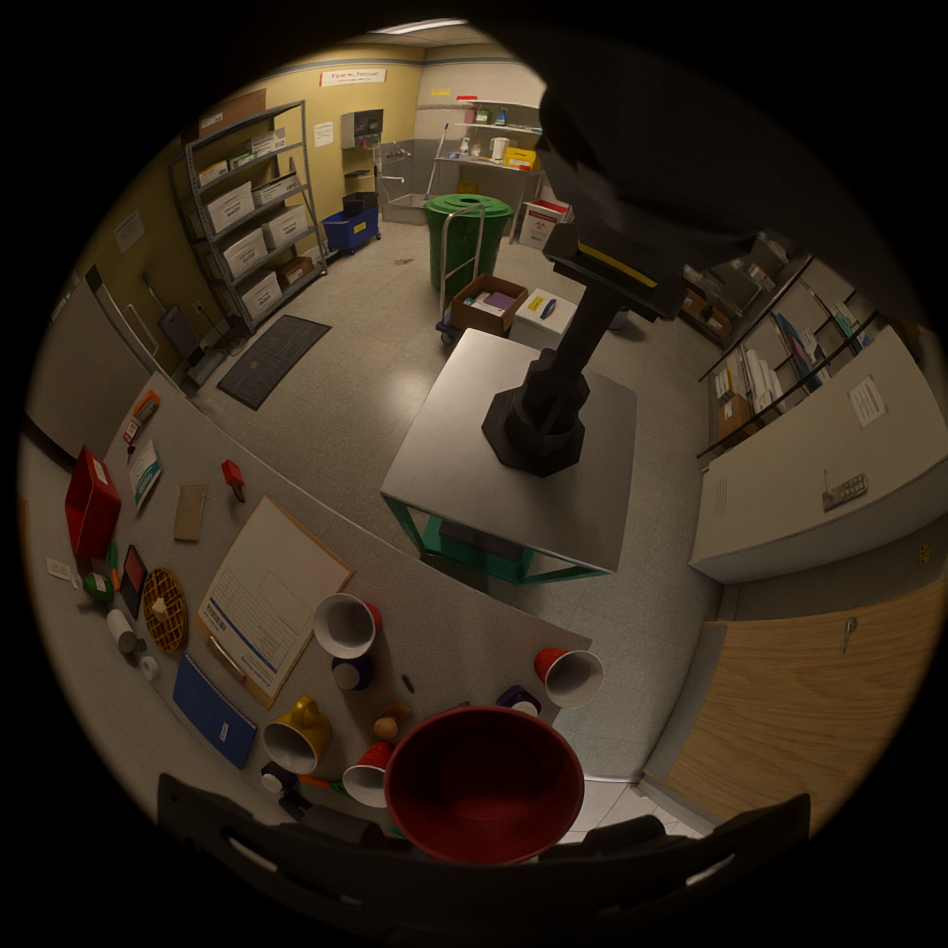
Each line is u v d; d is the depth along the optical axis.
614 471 0.591
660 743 1.053
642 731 1.111
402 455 0.537
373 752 0.281
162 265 0.608
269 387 1.470
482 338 0.667
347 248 1.961
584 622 1.298
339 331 1.688
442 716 0.099
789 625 0.758
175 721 0.207
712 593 1.434
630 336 2.084
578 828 0.839
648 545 1.478
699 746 0.812
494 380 0.625
